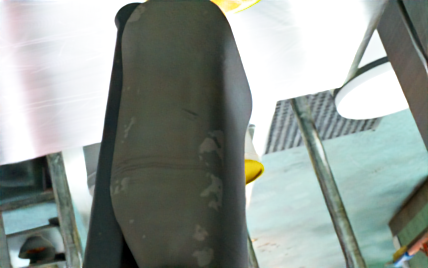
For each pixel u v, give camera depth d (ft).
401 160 12.772
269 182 12.191
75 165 7.618
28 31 1.102
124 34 0.283
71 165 7.593
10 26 1.079
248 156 6.399
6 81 1.216
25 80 1.227
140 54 0.271
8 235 8.949
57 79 1.249
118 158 0.247
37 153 1.492
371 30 1.365
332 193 5.818
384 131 11.241
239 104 0.286
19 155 1.481
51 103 1.320
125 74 0.271
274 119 9.771
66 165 7.562
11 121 1.345
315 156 5.960
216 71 0.266
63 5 1.063
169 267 0.218
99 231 0.233
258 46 1.306
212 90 0.260
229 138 0.256
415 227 15.321
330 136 10.813
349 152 11.751
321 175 5.895
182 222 0.226
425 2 1.388
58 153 6.082
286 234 15.623
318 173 5.915
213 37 0.270
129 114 0.256
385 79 5.512
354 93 5.630
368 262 20.676
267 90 1.473
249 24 1.231
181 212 0.229
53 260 8.797
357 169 12.657
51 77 1.238
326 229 16.040
